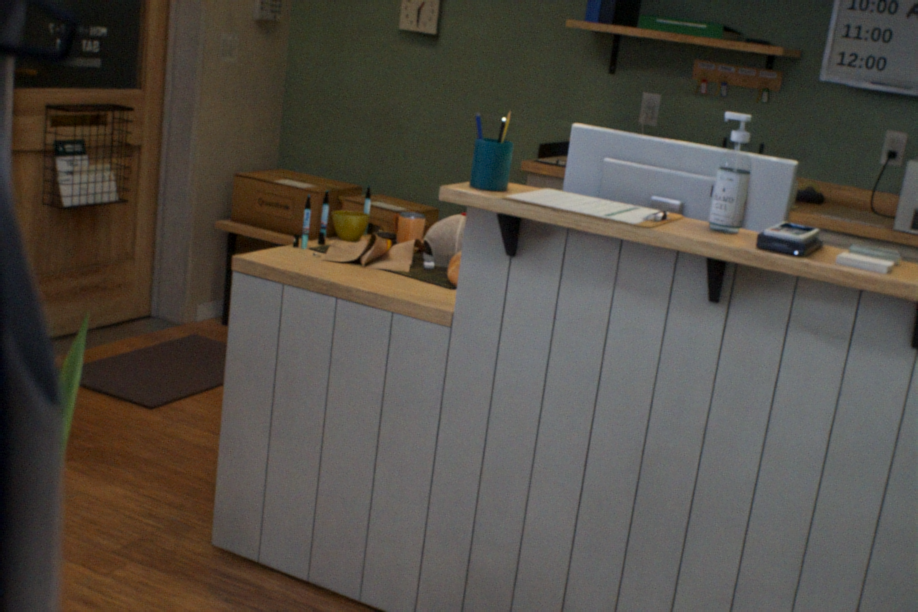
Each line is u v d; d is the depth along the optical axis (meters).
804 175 4.218
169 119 4.734
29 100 4.128
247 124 4.991
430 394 2.652
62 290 4.469
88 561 2.884
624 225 2.271
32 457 0.683
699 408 2.371
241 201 4.870
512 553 2.624
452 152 4.840
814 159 4.193
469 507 2.655
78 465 3.420
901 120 4.042
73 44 0.639
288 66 5.131
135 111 4.599
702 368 2.354
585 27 4.214
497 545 2.638
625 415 2.446
